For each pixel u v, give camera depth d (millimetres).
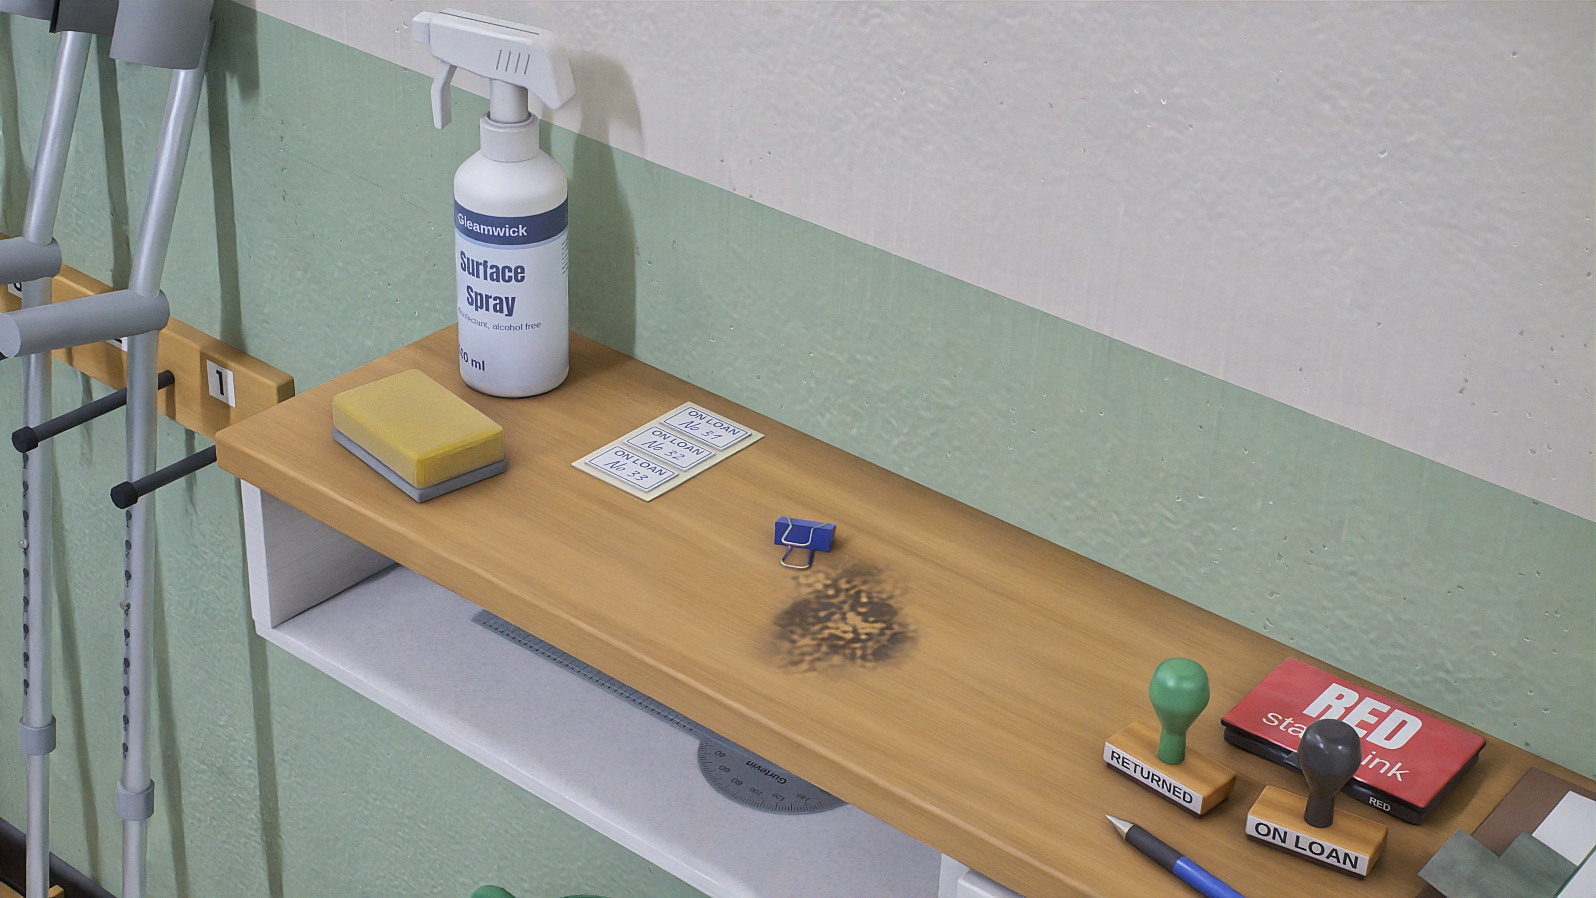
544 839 1922
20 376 2168
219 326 1949
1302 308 1313
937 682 1357
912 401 1513
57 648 2303
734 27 1495
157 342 1866
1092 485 1447
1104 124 1350
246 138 1840
